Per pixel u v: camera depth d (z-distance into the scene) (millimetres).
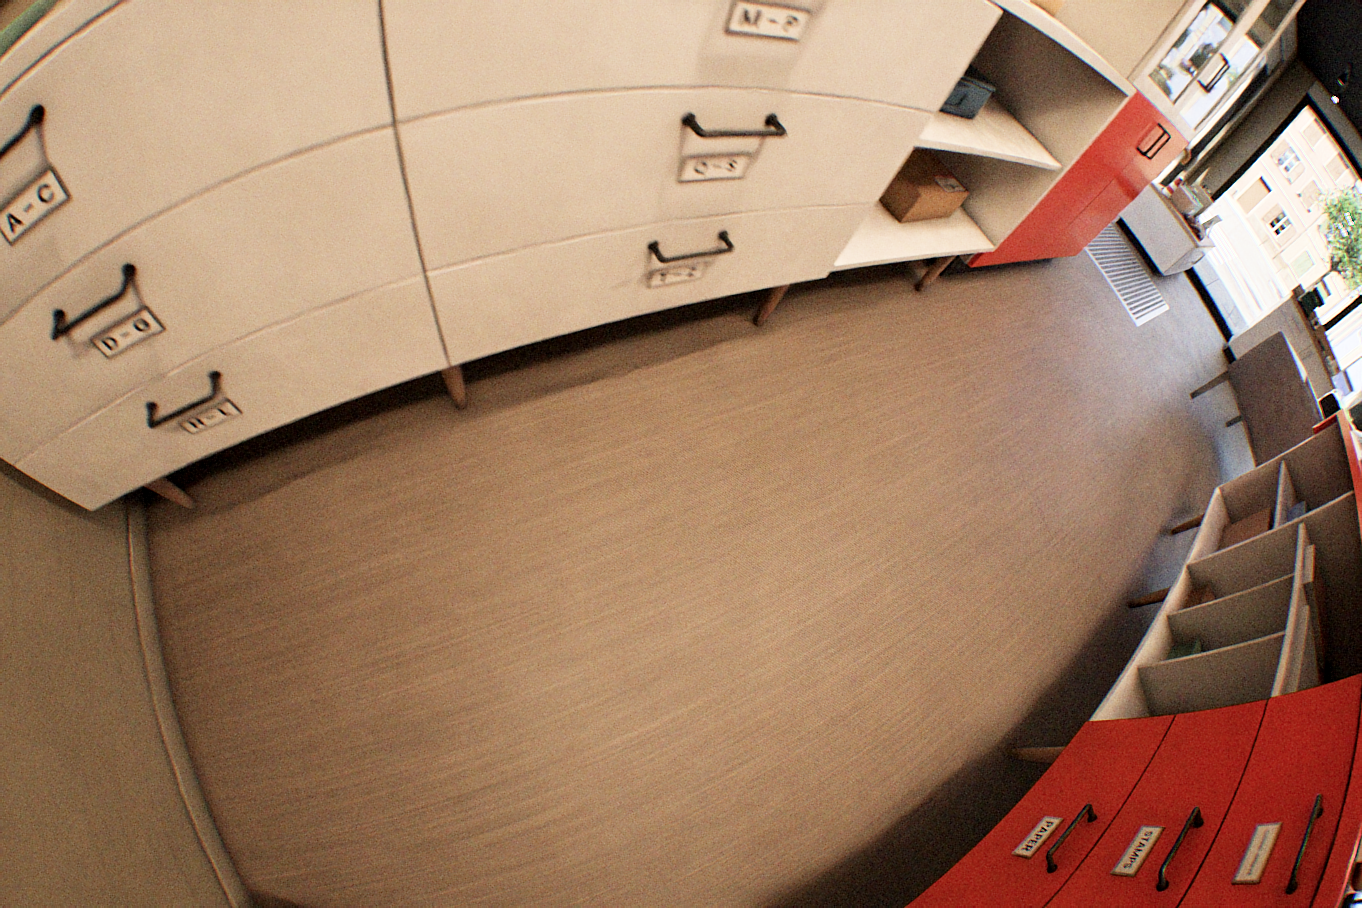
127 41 116
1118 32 587
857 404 1175
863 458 1119
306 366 535
